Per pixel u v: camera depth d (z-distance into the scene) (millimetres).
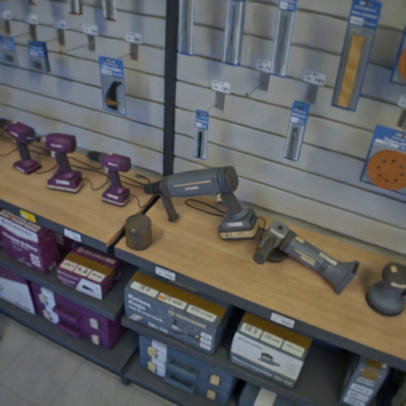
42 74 1759
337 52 1235
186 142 1629
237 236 1493
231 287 1366
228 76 1414
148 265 1447
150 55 1496
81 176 1714
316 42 1234
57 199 1654
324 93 1305
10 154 1878
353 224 1503
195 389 1886
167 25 1377
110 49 1553
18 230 1768
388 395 1503
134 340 2092
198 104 1519
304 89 1326
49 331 2096
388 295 1288
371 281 1415
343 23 1173
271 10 1240
